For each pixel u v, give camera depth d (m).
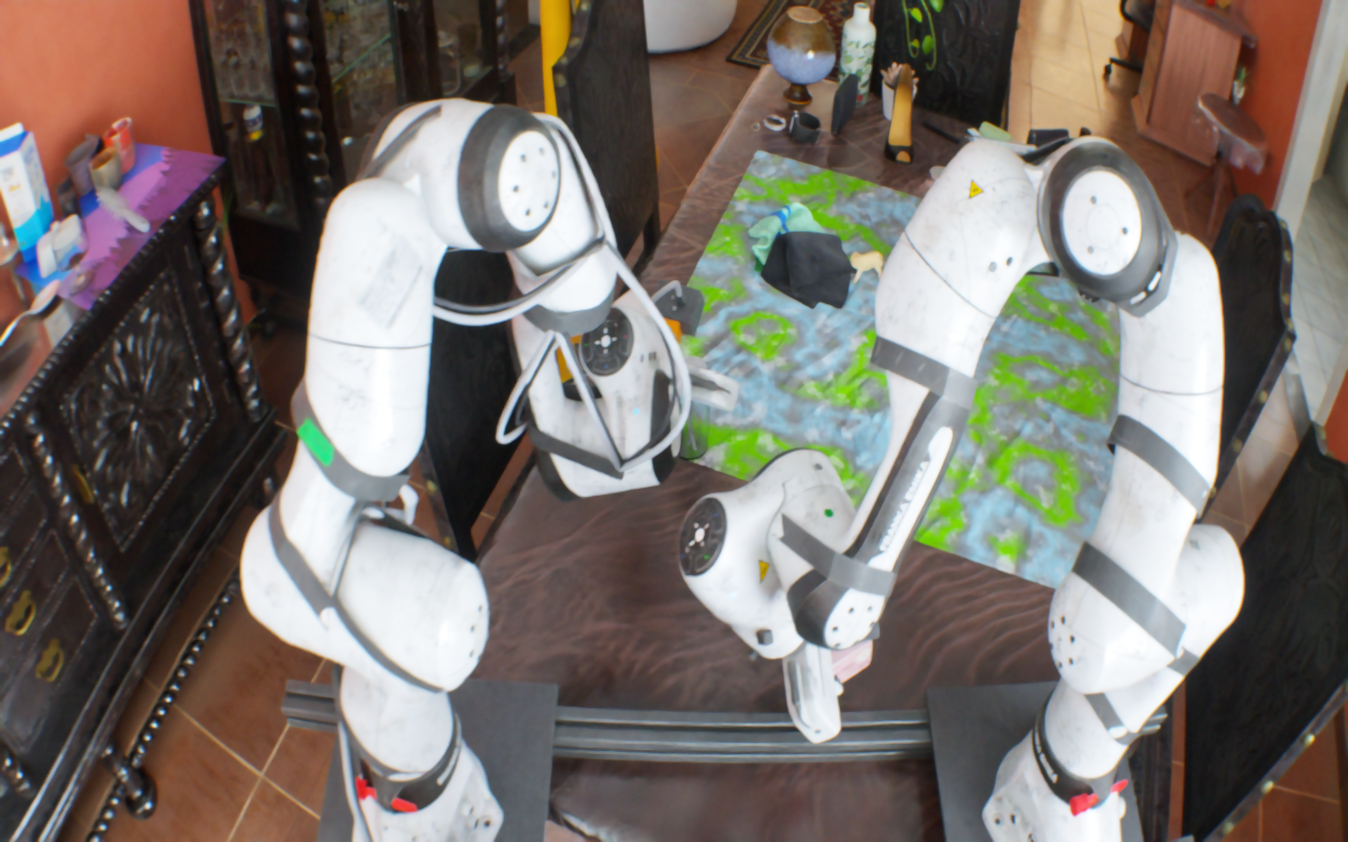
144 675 1.900
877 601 0.805
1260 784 1.002
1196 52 3.685
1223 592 0.725
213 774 1.767
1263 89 3.348
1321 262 3.579
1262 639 1.124
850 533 0.789
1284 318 1.285
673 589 1.241
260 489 2.058
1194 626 0.718
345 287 0.645
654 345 1.030
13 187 1.295
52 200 1.562
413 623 0.680
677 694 1.137
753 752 1.070
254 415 1.968
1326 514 0.999
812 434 1.440
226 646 1.994
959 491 1.377
